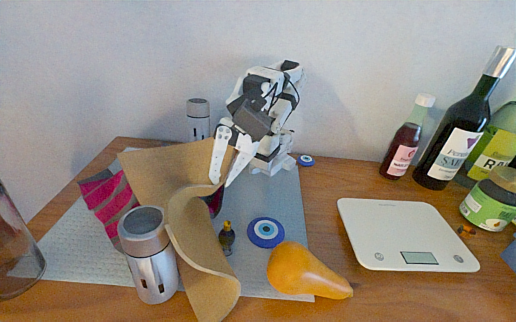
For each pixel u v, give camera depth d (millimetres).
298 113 604
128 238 242
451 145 515
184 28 503
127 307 309
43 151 673
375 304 346
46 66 547
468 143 503
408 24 496
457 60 533
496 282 397
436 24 495
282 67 475
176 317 306
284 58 534
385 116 607
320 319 323
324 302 341
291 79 438
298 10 484
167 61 539
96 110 605
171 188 408
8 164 698
